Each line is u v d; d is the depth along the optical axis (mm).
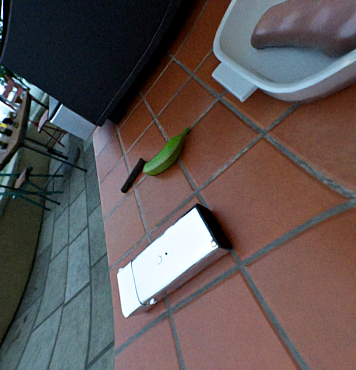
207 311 191
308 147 181
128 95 498
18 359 1978
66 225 2506
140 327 237
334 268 147
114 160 432
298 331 150
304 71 204
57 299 1993
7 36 336
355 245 145
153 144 350
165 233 217
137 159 370
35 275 2540
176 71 380
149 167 297
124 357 240
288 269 160
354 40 174
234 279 184
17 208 3069
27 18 329
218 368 174
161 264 206
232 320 175
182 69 368
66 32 340
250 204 197
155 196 299
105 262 1694
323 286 147
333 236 151
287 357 151
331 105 183
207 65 321
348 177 158
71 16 333
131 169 372
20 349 2028
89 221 2140
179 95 346
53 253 2462
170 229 214
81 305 1709
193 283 210
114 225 346
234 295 180
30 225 3013
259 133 217
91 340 1481
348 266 144
